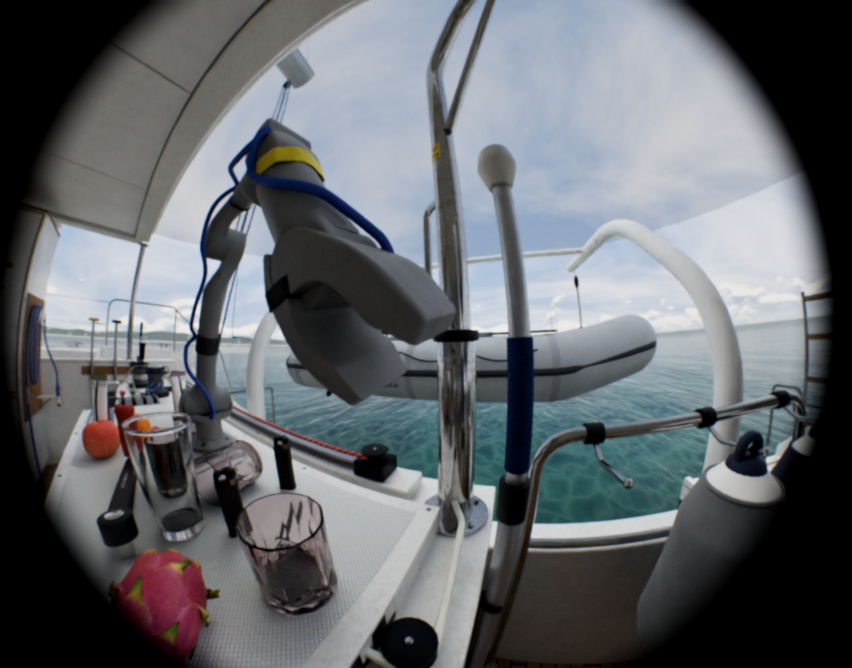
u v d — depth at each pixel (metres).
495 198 0.223
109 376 0.930
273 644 0.056
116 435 0.196
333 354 0.136
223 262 0.315
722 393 0.270
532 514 0.297
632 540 0.206
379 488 0.353
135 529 0.080
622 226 0.767
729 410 0.167
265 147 0.151
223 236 0.294
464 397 0.296
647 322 1.124
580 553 0.272
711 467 0.148
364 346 0.163
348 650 0.067
